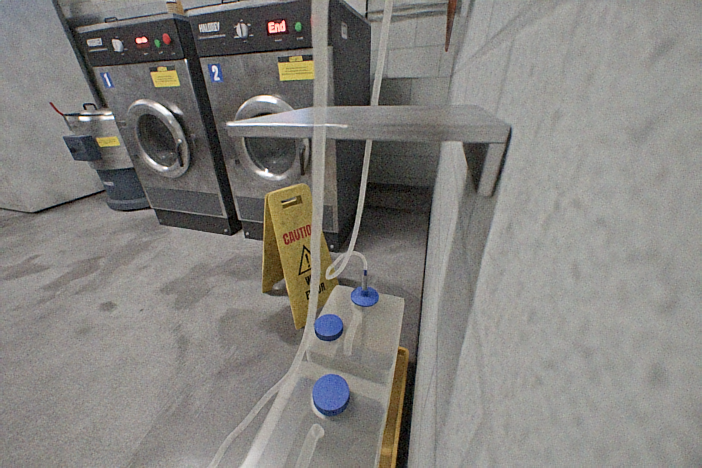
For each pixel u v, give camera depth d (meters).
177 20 1.414
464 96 0.589
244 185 1.778
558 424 0.085
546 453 0.090
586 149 0.092
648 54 0.070
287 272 1.171
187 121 1.680
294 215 1.159
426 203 2.310
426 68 2.084
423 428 0.459
